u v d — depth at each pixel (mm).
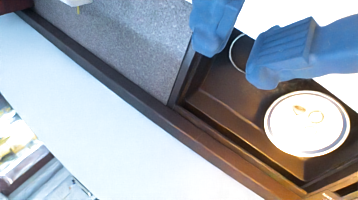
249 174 247
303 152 246
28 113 235
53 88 276
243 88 267
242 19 159
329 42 67
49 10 326
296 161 271
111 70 303
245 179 250
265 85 98
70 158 217
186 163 262
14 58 289
